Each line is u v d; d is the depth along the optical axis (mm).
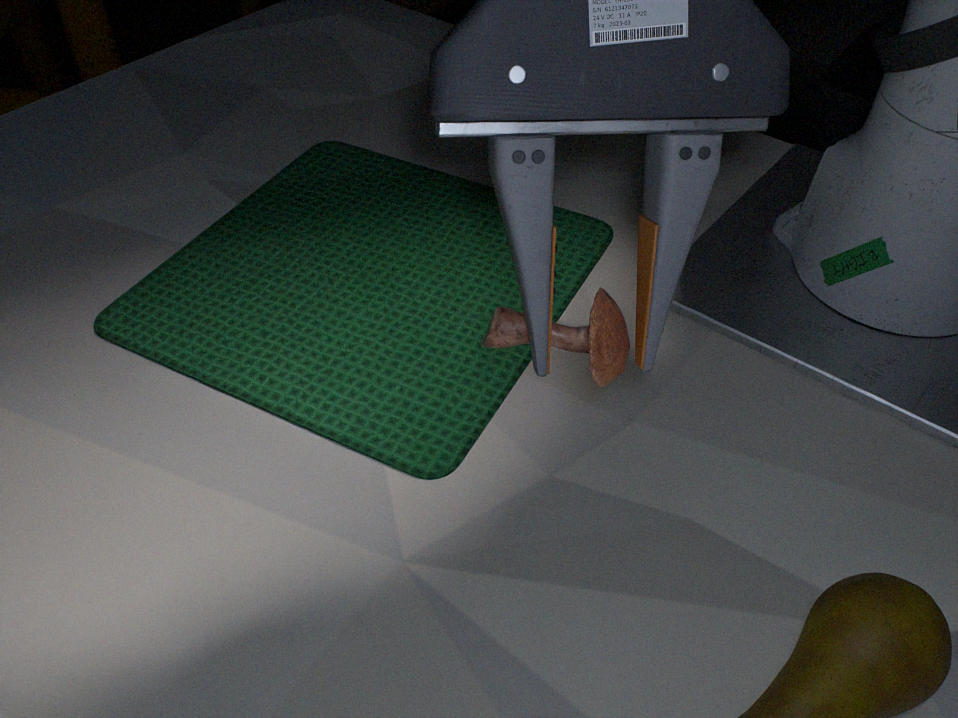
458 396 535
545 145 272
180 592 437
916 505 480
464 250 644
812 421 525
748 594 438
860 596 376
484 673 407
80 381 545
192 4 2893
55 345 569
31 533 462
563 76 261
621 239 660
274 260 634
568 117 267
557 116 267
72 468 494
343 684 403
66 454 502
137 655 412
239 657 412
